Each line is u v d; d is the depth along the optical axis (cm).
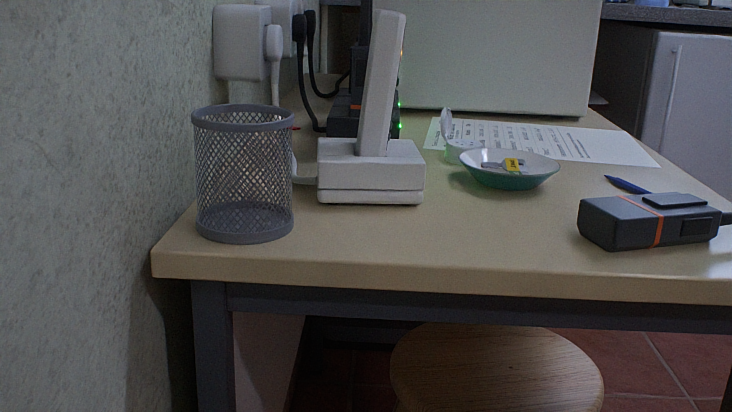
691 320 53.7
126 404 50.7
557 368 91.1
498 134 94.2
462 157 72.4
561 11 99.7
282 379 95.0
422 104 105.1
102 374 45.9
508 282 50.9
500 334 99.3
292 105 108.6
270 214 58.7
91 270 43.4
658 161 84.2
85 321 42.8
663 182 75.0
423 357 92.4
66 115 38.8
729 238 58.7
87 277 42.8
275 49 73.0
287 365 100.0
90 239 43.0
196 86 65.9
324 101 113.2
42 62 35.6
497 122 102.2
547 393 85.4
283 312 54.6
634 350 182.8
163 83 55.9
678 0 202.6
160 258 51.1
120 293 48.6
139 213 51.8
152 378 56.7
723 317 53.6
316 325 160.9
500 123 101.6
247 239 52.5
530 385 87.1
